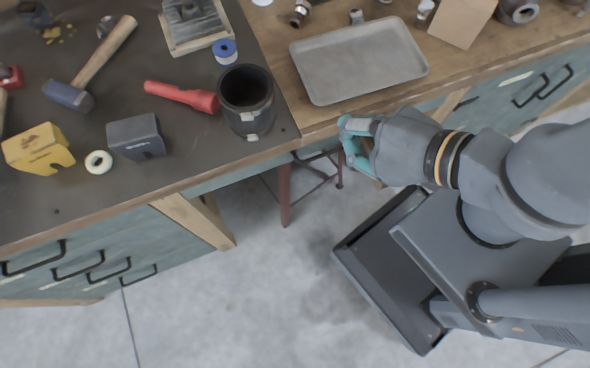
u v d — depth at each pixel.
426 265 0.727
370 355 1.336
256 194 1.568
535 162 0.237
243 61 0.727
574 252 0.685
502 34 0.760
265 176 1.599
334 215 1.535
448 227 0.726
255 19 0.769
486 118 1.170
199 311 1.389
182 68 0.719
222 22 0.722
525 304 0.517
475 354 1.338
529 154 0.240
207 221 0.989
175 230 0.949
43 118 0.675
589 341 0.536
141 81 0.707
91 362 1.319
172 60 0.727
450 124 1.065
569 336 0.573
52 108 0.683
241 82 0.634
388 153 0.337
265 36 0.751
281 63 0.725
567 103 1.598
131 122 0.582
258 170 0.793
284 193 1.184
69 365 1.315
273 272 1.446
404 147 0.326
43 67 0.719
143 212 0.751
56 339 1.347
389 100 0.694
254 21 0.767
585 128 0.237
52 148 0.577
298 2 0.739
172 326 1.368
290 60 0.728
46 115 0.678
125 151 0.595
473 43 0.750
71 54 0.732
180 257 1.250
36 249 0.704
